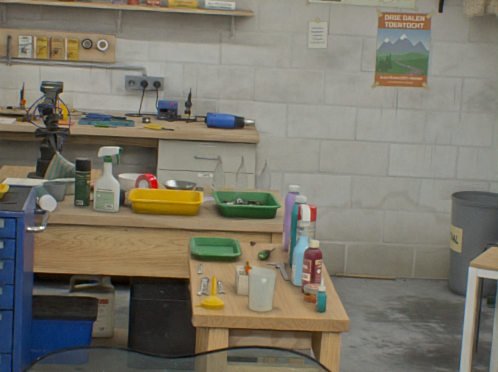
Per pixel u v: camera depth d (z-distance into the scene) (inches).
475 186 323.47
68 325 228.01
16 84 312.36
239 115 316.84
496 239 310.01
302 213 184.93
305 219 184.32
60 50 310.05
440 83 318.29
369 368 259.26
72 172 238.18
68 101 313.83
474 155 322.00
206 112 316.20
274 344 175.46
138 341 228.72
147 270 224.37
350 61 316.05
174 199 232.01
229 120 299.79
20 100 304.72
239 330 174.82
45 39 309.24
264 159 319.13
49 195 222.35
